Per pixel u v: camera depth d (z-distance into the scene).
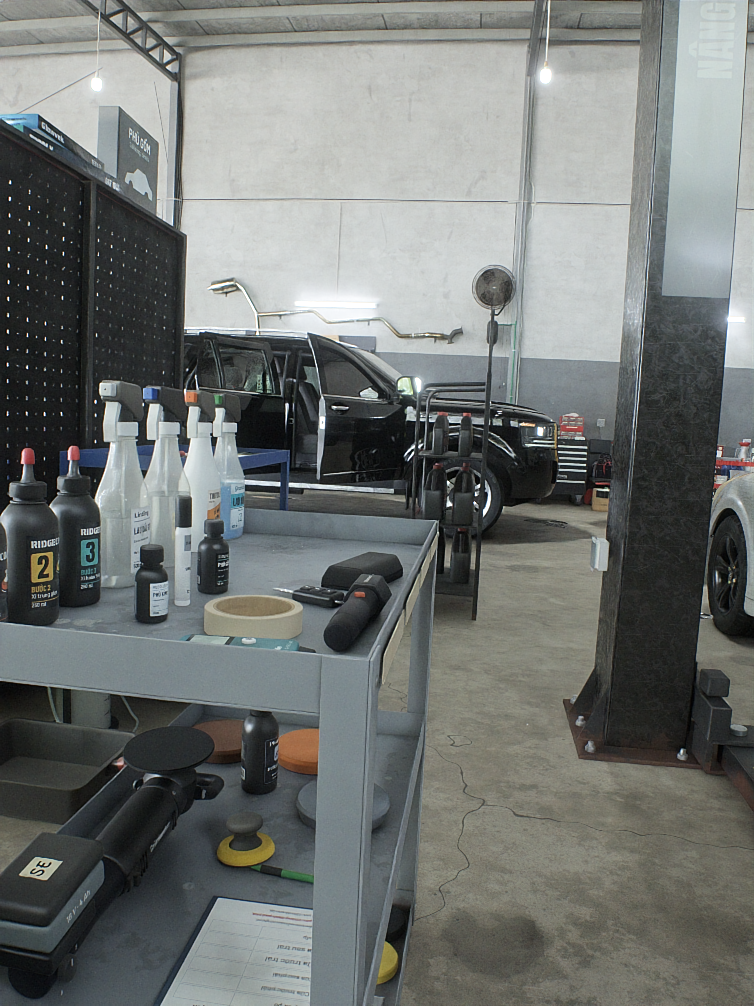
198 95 10.923
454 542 4.275
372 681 0.539
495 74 10.337
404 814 1.006
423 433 6.659
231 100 10.867
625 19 9.439
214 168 11.011
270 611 0.793
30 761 2.128
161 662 0.562
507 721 2.629
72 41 10.718
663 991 1.349
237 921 0.828
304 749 1.237
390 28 10.095
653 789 2.158
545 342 10.655
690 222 2.206
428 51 10.422
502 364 10.769
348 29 10.174
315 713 0.550
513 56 10.277
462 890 1.647
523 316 10.656
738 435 10.436
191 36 10.496
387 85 10.550
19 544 0.705
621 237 10.358
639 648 2.365
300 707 0.551
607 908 1.598
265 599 0.793
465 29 9.995
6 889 0.677
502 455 6.567
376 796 1.092
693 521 2.301
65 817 1.804
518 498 7.058
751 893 1.660
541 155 10.378
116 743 2.114
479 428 6.588
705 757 2.216
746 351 10.298
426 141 10.566
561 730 2.569
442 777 2.187
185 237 3.486
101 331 2.838
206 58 10.846
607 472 10.021
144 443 3.277
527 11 9.092
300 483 6.788
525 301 10.630
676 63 2.160
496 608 4.262
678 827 1.948
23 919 0.657
